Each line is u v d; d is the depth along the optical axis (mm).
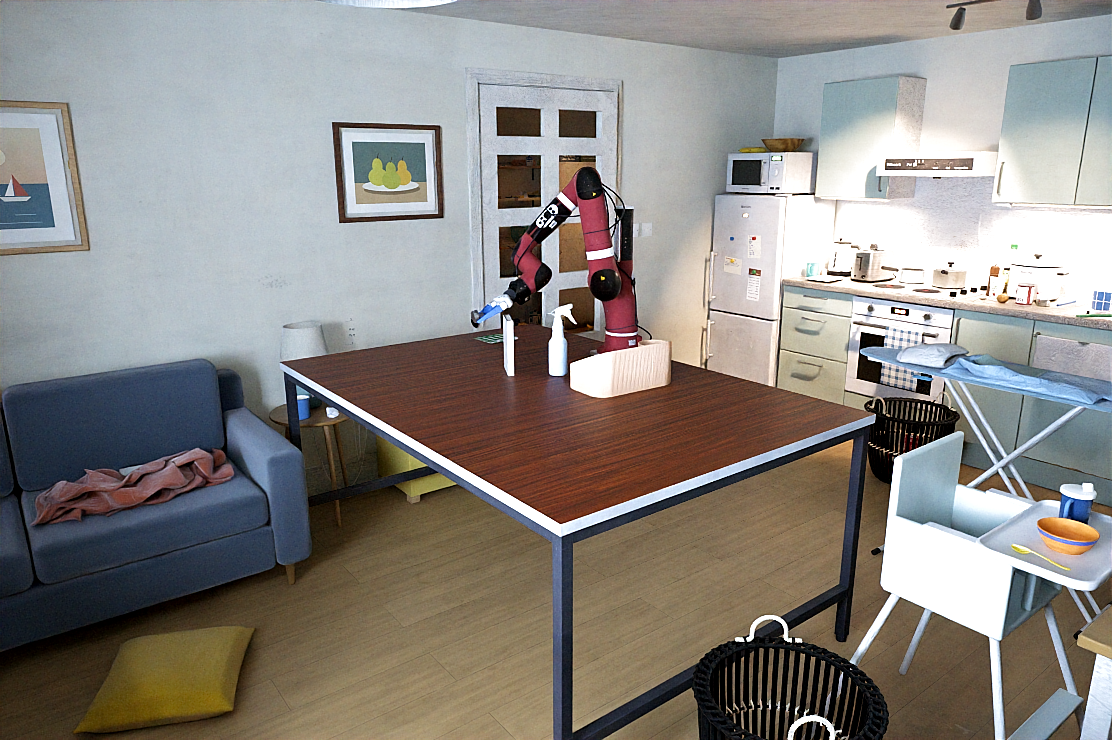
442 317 4193
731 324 5332
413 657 2626
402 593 3020
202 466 2904
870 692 1864
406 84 3811
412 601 2964
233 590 3046
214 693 2306
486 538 3464
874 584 3072
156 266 3293
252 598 2989
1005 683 2483
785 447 2224
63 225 3053
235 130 3377
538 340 3576
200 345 3464
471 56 3994
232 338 3542
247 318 3566
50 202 3012
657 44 4738
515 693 2445
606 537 3469
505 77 4118
